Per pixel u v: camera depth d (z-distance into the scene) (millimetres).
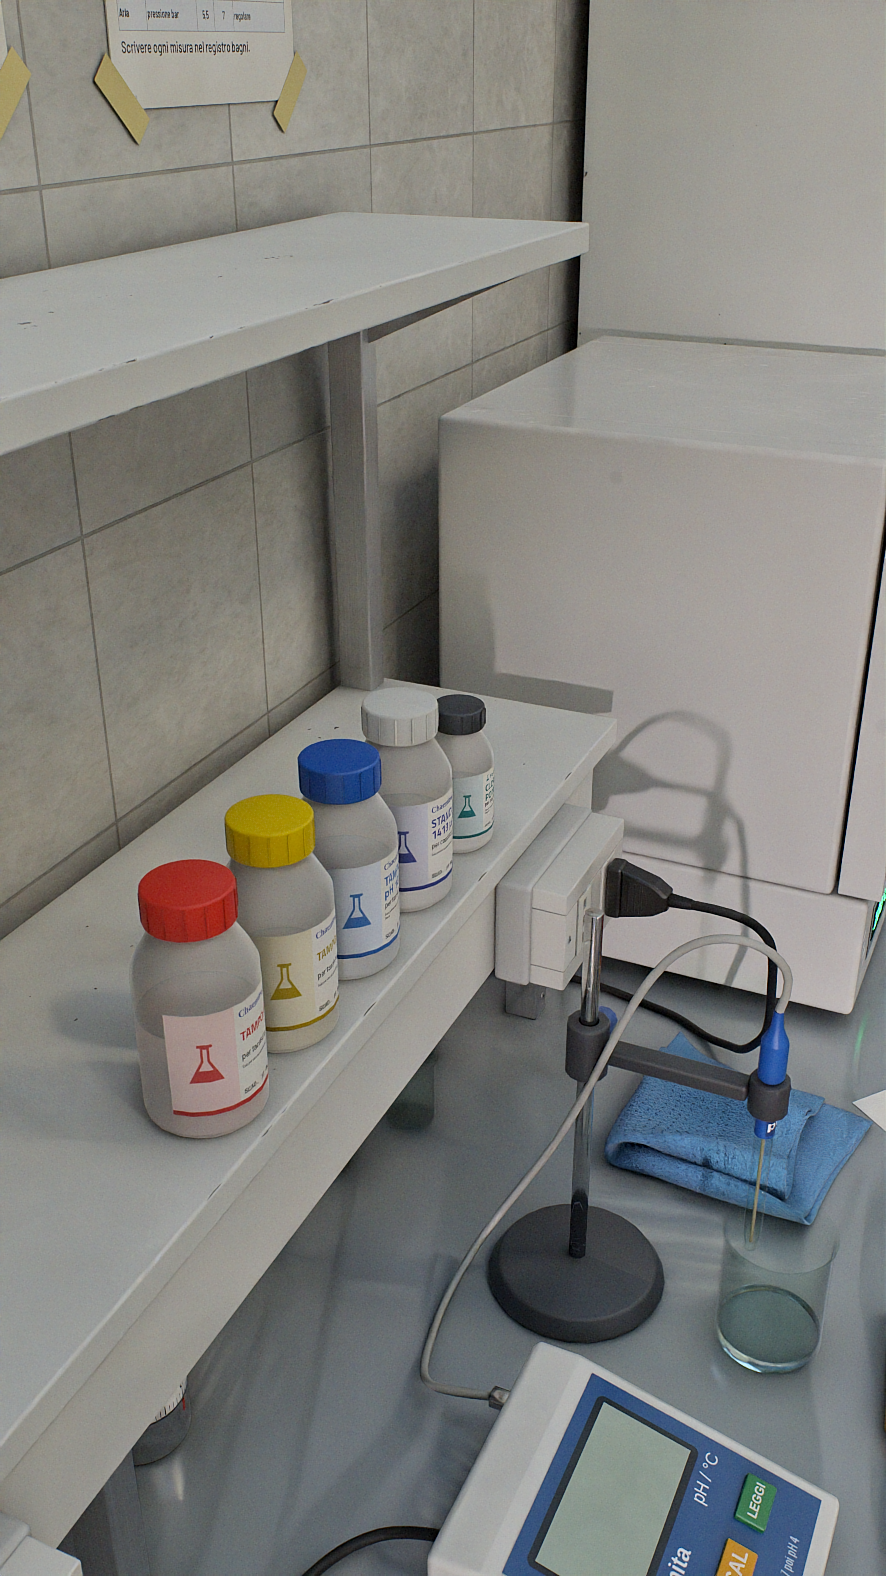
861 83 1362
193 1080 695
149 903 667
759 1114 883
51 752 910
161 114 891
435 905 912
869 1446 897
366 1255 1040
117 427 909
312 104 1044
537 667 1250
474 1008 1306
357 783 789
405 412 1274
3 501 827
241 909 738
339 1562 829
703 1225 1065
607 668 1223
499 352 1439
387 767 920
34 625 872
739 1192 1066
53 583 881
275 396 1073
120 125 858
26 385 529
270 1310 995
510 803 1034
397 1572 824
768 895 1249
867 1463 886
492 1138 1151
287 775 1075
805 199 1424
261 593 1107
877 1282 1016
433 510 1366
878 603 1107
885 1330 978
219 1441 901
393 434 1260
